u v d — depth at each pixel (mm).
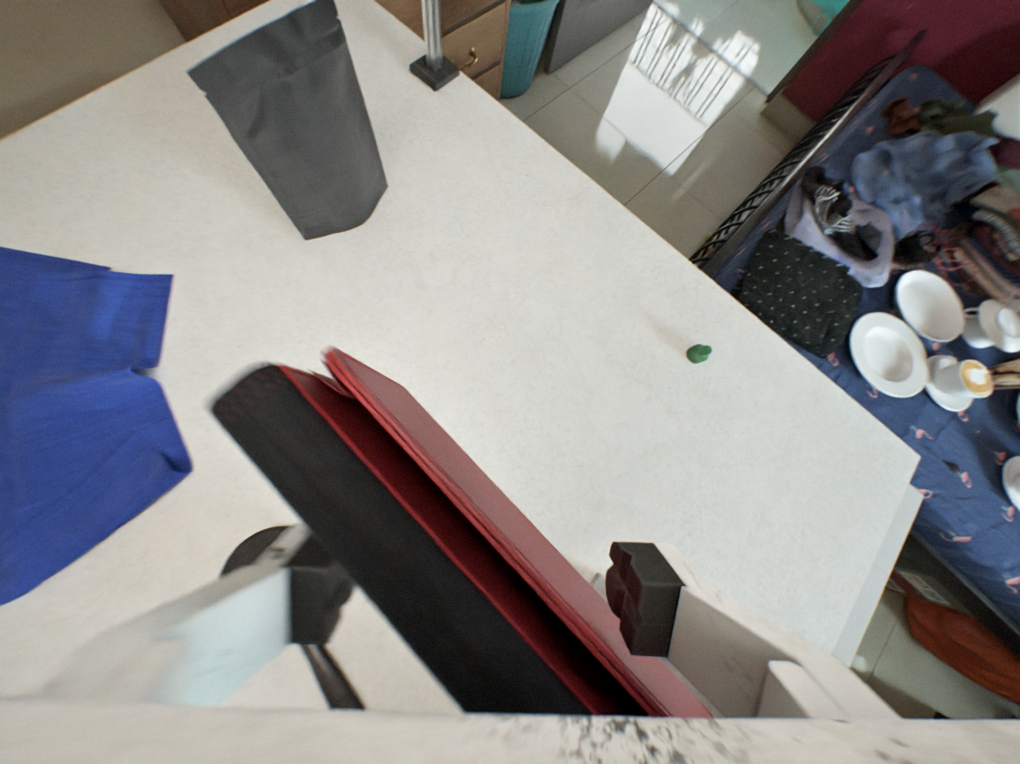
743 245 1088
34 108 817
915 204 1005
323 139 367
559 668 67
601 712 67
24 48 747
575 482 444
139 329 421
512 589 83
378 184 488
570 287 510
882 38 1314
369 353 451
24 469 362
